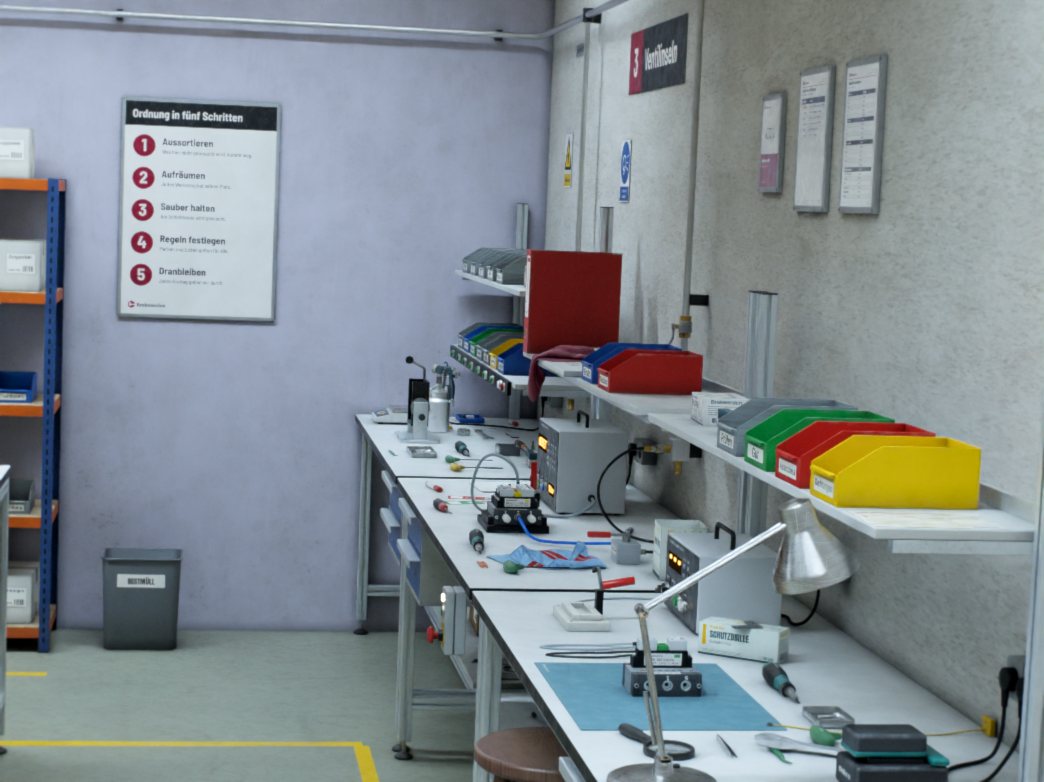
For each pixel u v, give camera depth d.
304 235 8.227
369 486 8.304
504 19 8.266
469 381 8.386
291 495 8.319
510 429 7.975
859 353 4.314
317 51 8.165
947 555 3.774
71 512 8.191
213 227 8.156
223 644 8.063
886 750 3.111
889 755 3.112
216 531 8.287
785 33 4.937
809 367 4.667
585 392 6.627
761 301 4.636
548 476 5.960
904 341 4.038
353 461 8.344
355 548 8.380
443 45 8.239
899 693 3.807
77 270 8.104
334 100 8.193
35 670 7.496
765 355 4.661
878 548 4.159
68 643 7.962
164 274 8.144
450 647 4.758
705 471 5.602
